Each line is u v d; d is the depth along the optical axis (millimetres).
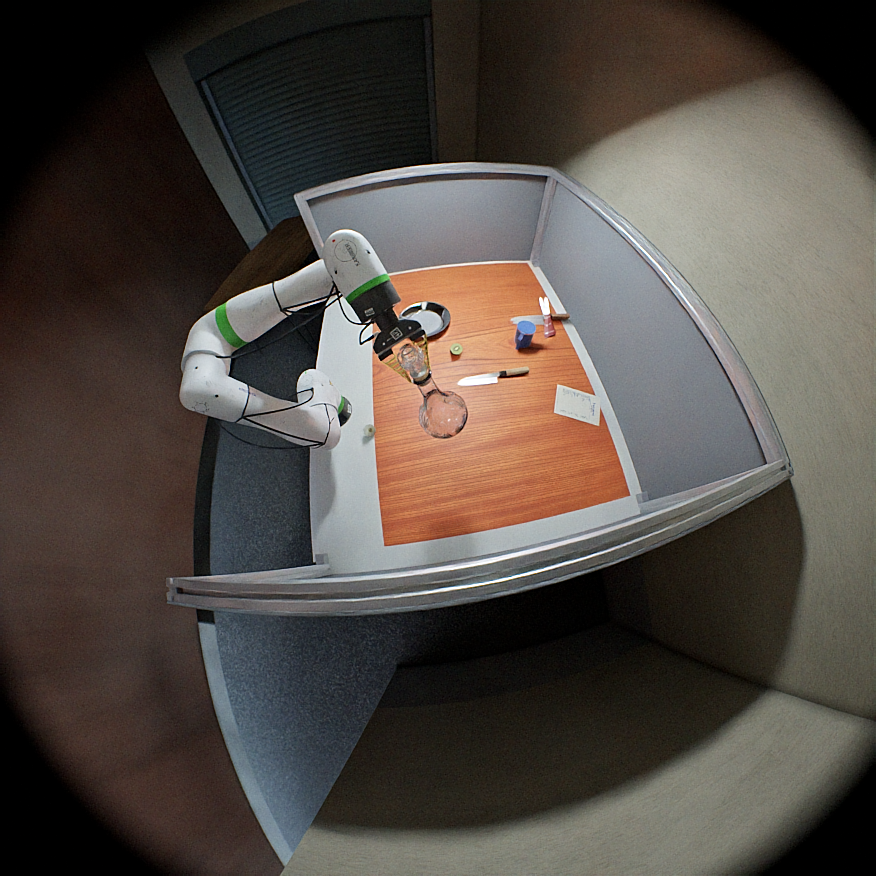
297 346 2088
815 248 178
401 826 266
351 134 1557
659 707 503
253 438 1782
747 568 496
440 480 944
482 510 907
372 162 1925
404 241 1181
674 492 738
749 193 257
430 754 551
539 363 1118
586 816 233
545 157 985
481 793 371
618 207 717
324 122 1343
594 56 317
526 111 894
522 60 615
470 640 1342
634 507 901
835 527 242
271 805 724
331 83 982
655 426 799
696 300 483
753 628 432
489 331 1181
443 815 304
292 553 1500
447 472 953
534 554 298
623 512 895
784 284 287
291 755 965
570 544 300
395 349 1147
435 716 775
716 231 404
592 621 1356
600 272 877
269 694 1138
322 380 826
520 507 909
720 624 566
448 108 1405
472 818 290
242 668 1185
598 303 959
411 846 209
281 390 1927
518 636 1345
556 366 1114
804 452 331
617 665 849
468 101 1346
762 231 280
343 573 830
